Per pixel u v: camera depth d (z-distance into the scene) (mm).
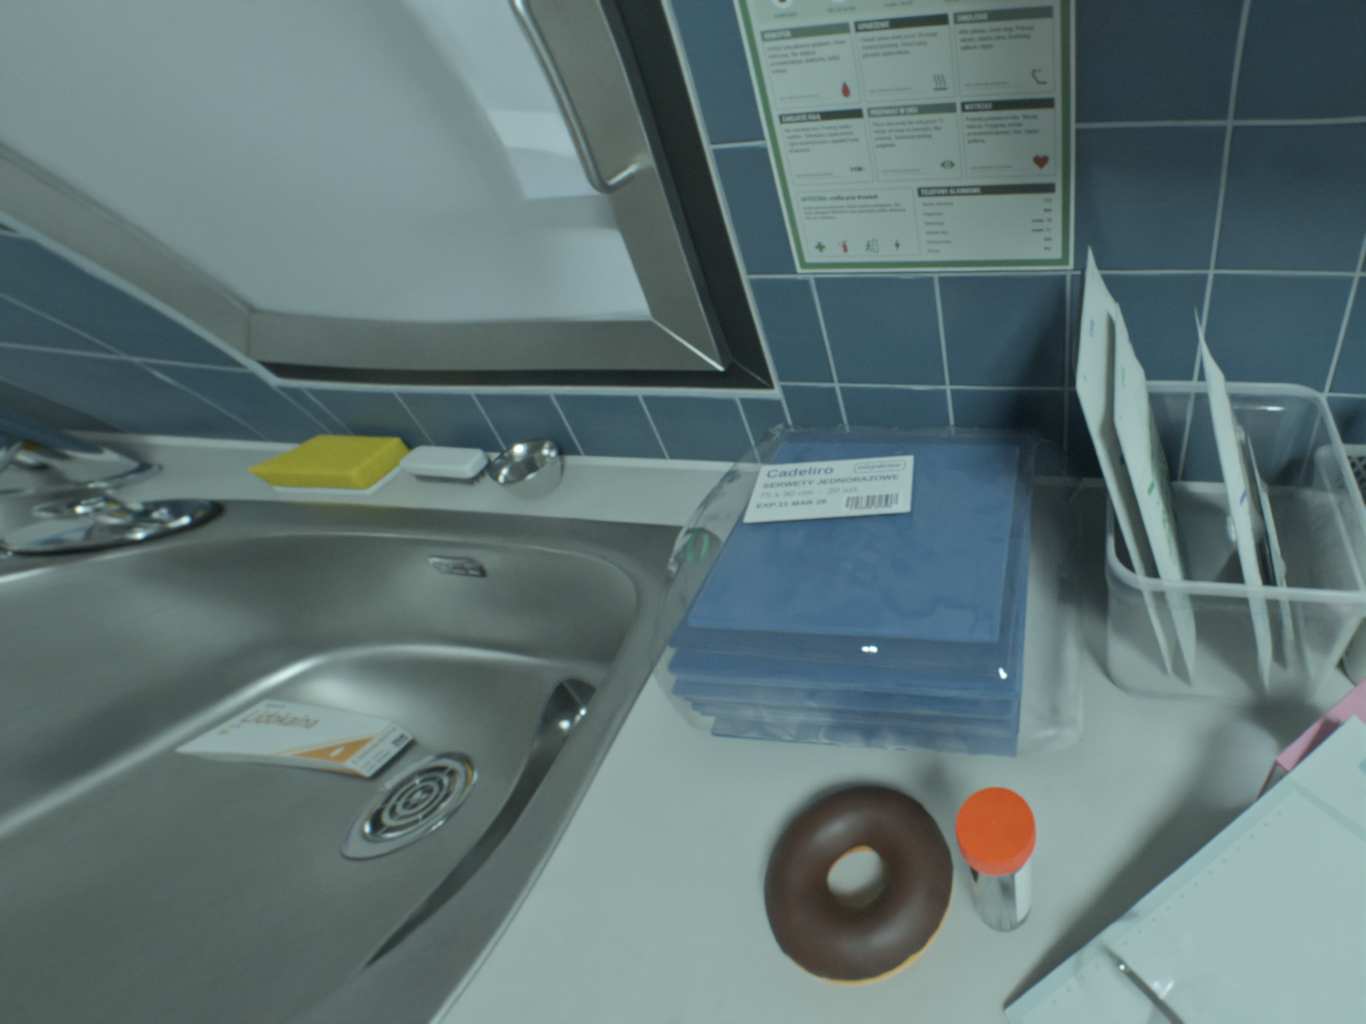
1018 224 497
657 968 373
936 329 565
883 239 522
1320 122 421
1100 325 422
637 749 478
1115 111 438
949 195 492
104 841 689
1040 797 428
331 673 783
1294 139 429
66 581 690
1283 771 353
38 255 686
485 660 772
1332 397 543
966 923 378
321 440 765
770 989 361
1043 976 355
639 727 491
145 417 814
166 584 710
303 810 674
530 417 715
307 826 663
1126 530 399
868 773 451
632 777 462
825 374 614
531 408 706
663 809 443
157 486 770
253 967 590
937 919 357
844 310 569
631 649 542
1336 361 524
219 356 733
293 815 672
